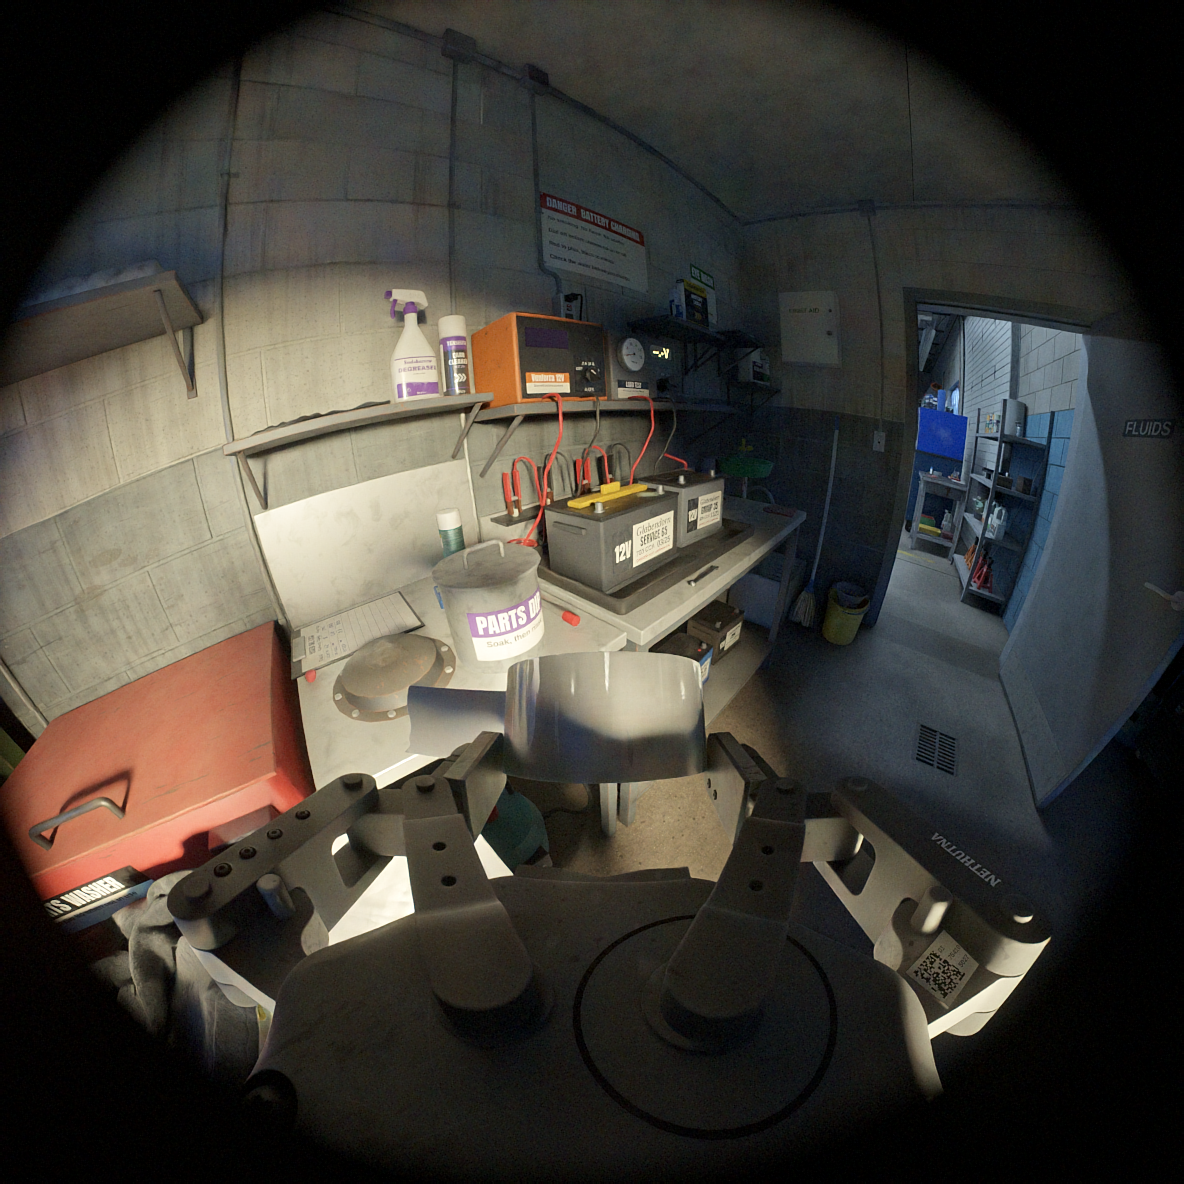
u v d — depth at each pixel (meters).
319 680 0.551
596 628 0.689
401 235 0.589
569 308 0.952
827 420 1.779
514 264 0.829
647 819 1.075
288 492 0.656
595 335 0.839
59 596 0.247
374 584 0.854
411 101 0.363
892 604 2.132
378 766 0.395
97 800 0.131
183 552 0.493
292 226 0.400
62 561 0.248
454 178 0.570
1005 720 0.943
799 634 1.975
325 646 0.645
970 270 0.713
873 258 1.084
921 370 7.646
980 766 0.818
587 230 0.923
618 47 0.350
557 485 1.214
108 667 0.354
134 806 0.176
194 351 0.380
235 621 0.619
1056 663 0.690
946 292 0.876
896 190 0.706
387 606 0.801
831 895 0.661
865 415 1.584
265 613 0.676
